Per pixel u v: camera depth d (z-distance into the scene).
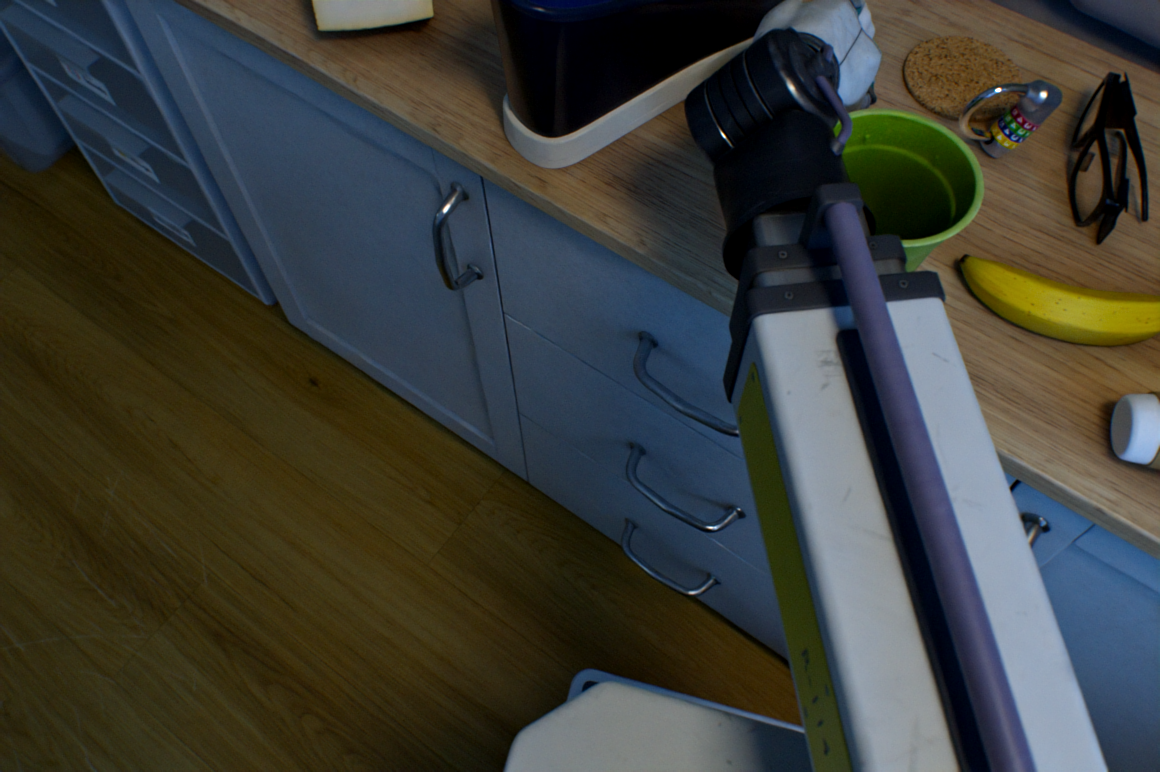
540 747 0.514
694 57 0.805
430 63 0.858
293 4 0.898
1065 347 0.706
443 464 1.537
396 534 1.480
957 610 0.364
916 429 0.399
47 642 1.404
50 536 1.485
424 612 1.420
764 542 0.492
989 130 0.785
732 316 0.540
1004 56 0.846
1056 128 0.812
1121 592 0.736
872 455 0.423
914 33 0.870
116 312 1.688
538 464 1.347
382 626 1.410
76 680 1.377
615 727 0.518
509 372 1.153
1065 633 0.831
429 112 0.829
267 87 0.995
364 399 1.597
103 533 1.486
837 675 0.385
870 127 0.680
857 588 0.396
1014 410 0.681
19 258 1.748
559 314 0.952
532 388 1.146
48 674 1.381
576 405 1.101
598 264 0.833
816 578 0.402
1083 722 0.370
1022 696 0.375
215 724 1.346
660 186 0.786
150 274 1.727
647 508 1.209
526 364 1.101
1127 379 0.692
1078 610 0.792
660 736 0.516
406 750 1.326
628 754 0.512
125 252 1.752
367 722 1.345
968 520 0.410
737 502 1.027
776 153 0.528
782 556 0.451
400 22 0.839
